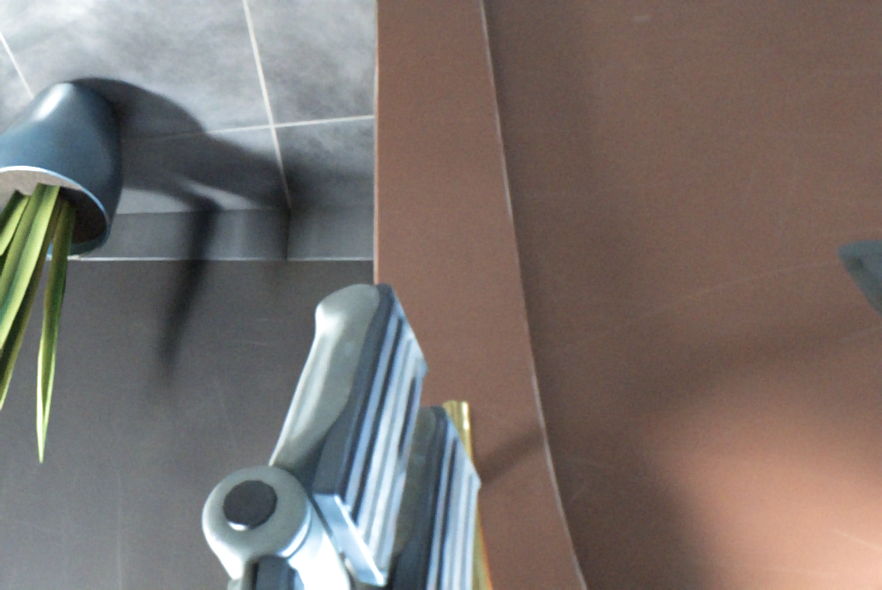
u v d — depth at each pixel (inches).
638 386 13.12
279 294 40.88
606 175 15.78
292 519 3.85
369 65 34.87
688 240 14.42
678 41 17.32
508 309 14.44
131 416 39.71
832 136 15.03
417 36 20.23
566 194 15.83
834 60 15.99
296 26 34.37
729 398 12.75
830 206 14.25
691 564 11.69
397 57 20.02
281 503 3.96
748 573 11.57
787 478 12.08
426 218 16.48
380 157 18.09
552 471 12.48
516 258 15.04
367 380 4.46
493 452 12.95
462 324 14.61
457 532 5.02
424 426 5.28
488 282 14.95
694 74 16.65
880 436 12.25
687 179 15.18
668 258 14.31
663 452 12.49
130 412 39.89
